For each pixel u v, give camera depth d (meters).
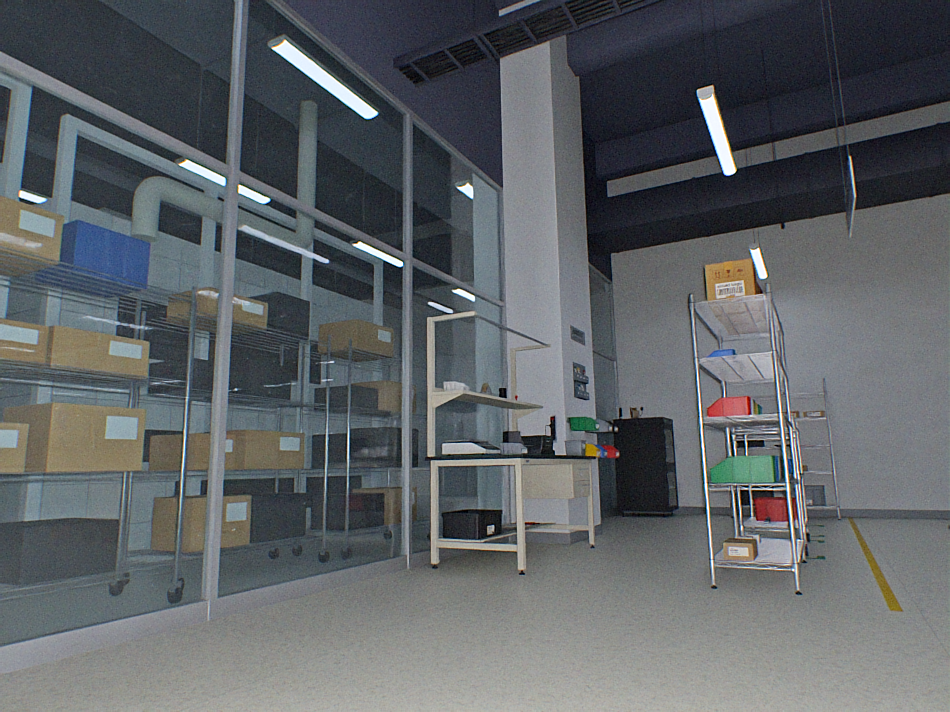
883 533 5.850
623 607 2.989
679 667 2.095
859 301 7.885
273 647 2.410
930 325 7.494
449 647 2.371
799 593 3.206
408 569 4.215
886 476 7.488
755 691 1.863
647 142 8.969
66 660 2.285
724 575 3.797
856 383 7.773
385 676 2.052
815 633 2.482
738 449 8.310
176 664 2.216
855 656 2.182
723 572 3.902
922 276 7.604
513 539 5.640
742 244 8.660
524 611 2.940
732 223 7.769
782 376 4.427
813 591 3.286
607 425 5.877
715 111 4.158
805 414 7.689
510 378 5.896
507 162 6.258
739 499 4.810
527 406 5.377
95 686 2.001
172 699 1.876
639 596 3.232
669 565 4.205
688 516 8.088
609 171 9.186
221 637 2.567
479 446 4.267
